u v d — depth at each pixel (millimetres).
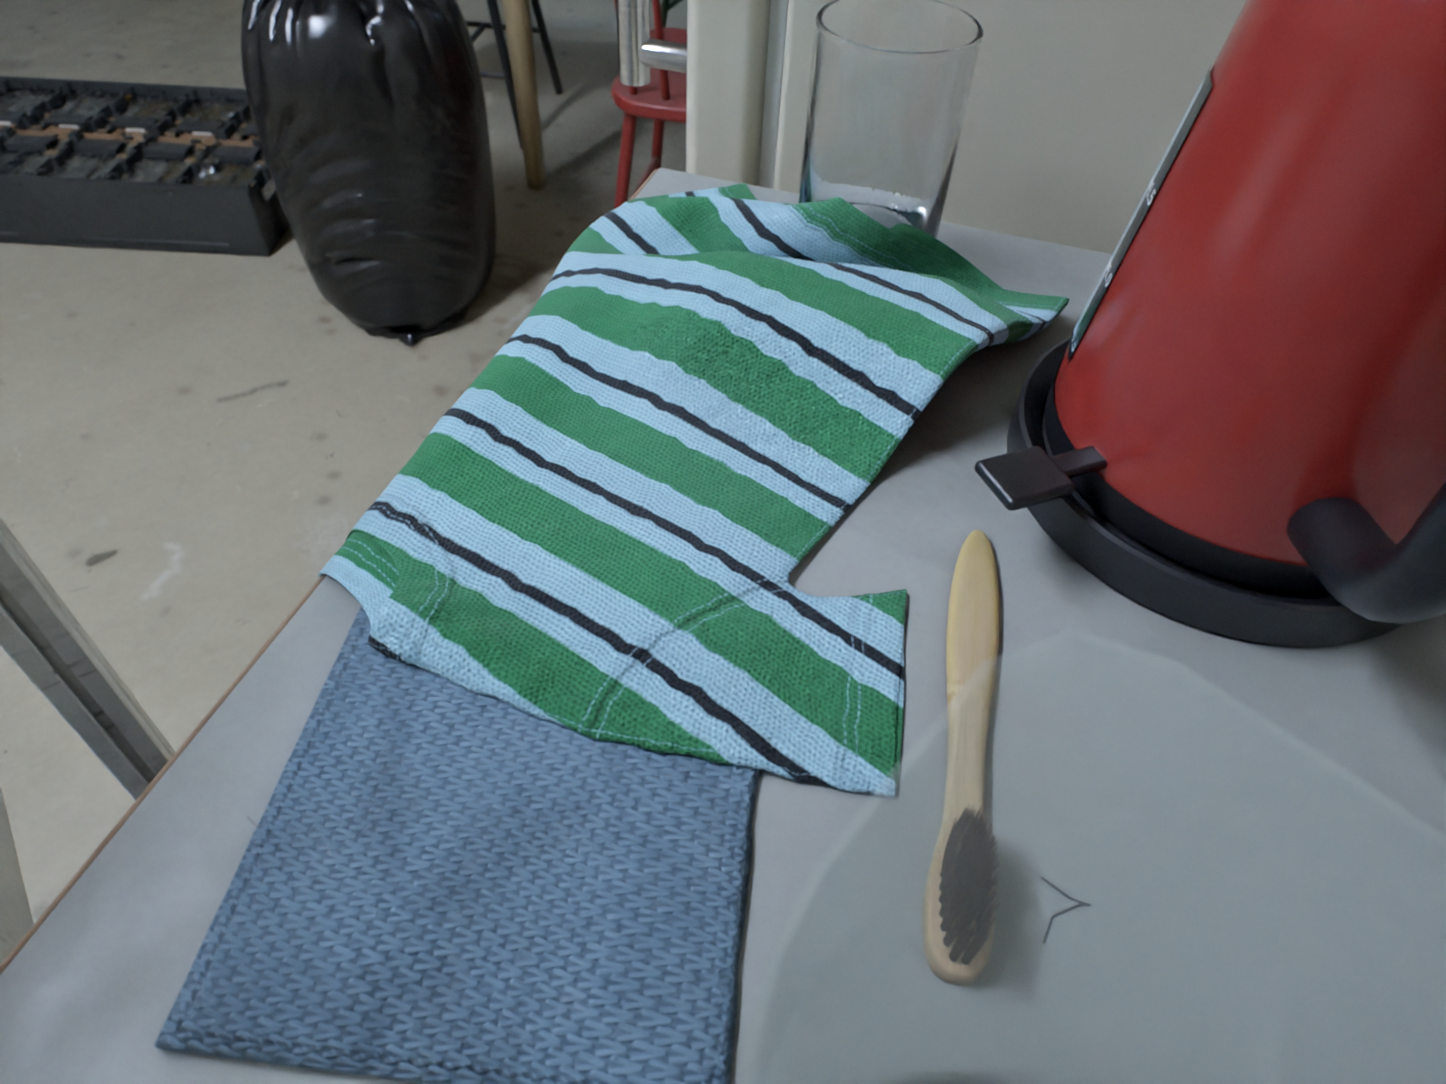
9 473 1651
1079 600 366
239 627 1447
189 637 1431
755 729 316
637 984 260
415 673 326
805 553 372
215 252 2141
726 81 594
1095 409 362
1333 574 296
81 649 697
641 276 458
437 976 260
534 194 2391
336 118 1674
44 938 266
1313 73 264
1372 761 322
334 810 291
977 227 609
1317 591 347
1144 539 360
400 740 308
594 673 326
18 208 2082
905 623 355
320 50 1601
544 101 2766
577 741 311
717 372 419
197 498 1628
